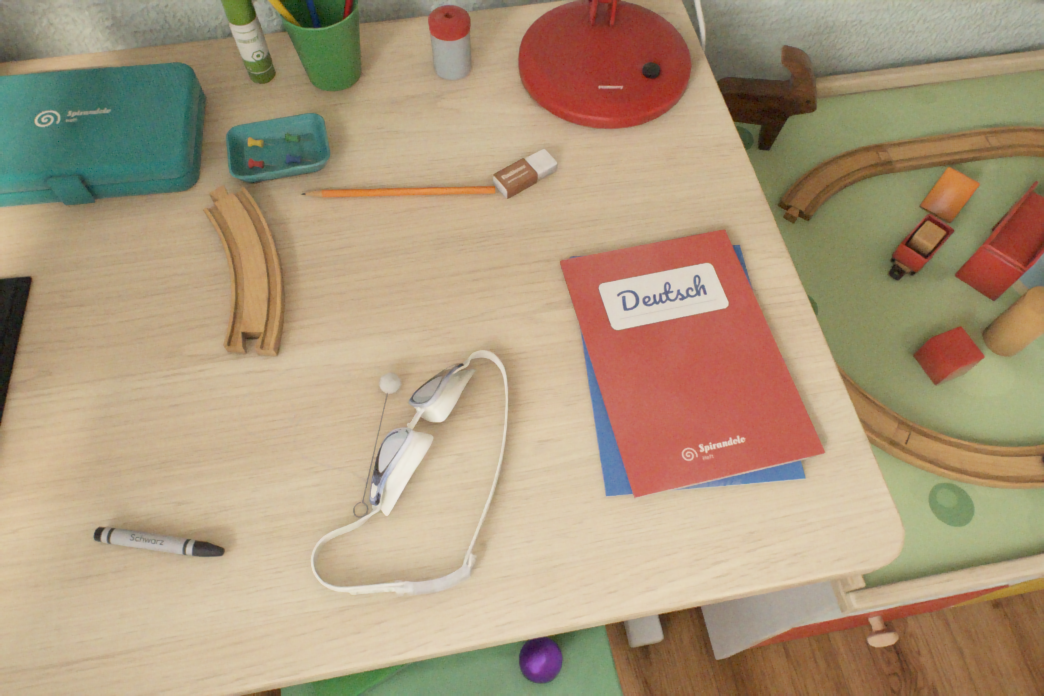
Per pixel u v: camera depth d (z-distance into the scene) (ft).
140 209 2.213
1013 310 2.569
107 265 2.120
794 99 2.886
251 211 2.177
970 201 3.030
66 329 2.022
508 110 2.421
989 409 2.602
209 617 1.687
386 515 1.779
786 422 1.905
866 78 3.240
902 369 2.669
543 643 2.454
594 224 2.214
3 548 1.750
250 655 1.651
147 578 1.724
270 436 1.890
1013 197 3.043
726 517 1.812
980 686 3.765
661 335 2.016
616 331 2.020
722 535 1.791
